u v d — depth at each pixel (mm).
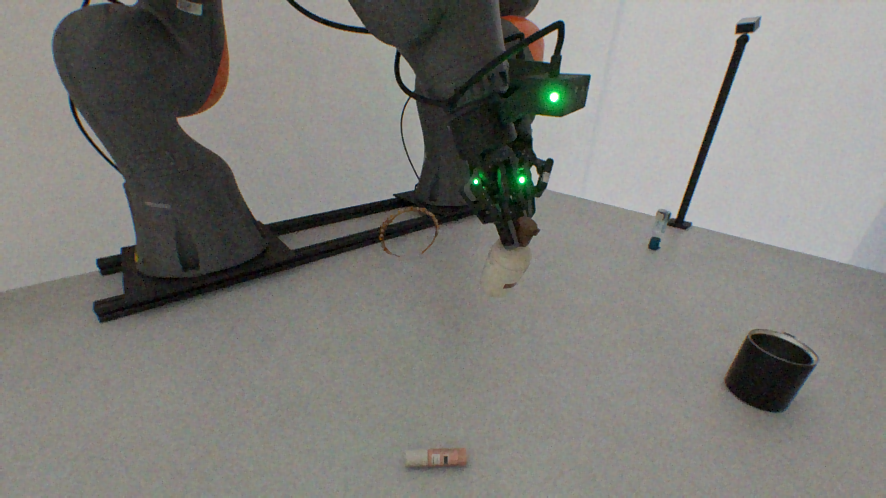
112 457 367
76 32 478
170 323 574
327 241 823
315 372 484
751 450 395
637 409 442
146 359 498
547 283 730
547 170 501
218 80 629
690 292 712
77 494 333
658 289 720
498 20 354
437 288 699
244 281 703
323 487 346
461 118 375
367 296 665
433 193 1094
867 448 401
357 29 412
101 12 492
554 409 439
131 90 516
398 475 358
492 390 464
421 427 410
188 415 416
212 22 549
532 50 534
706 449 395
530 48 532
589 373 497
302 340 545
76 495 333
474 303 653
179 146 586
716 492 352
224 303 630
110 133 537
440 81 355
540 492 347
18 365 481
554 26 296
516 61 419
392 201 1136
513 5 601
